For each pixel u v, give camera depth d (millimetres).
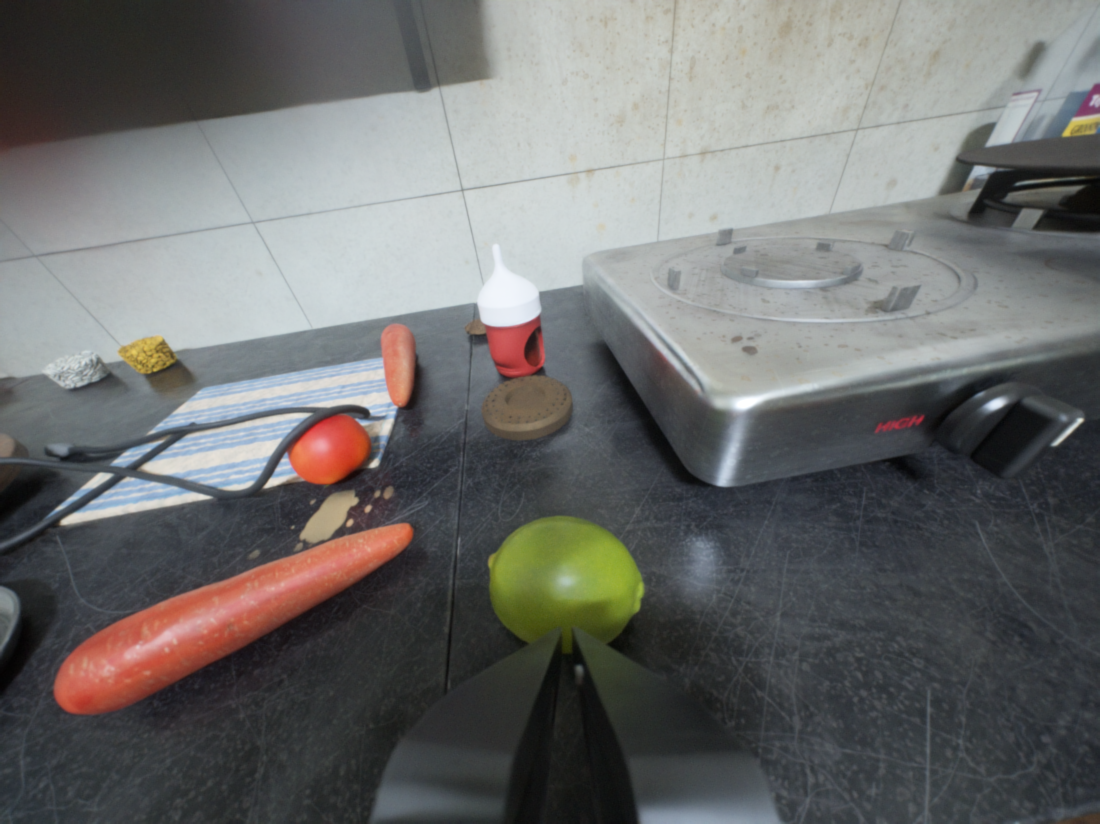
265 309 563
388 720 158
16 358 558
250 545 245
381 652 180
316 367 464
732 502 226
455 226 528
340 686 171
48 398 489
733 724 143
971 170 578
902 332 193
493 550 219
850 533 200
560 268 586
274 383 432
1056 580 170
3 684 190
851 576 182
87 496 293
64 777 156
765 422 170
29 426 429
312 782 145
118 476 311
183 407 411
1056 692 139
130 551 253
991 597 167
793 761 133
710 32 438
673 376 206
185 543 253
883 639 160
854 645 159
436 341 484
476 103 449
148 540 260
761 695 149
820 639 162
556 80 446
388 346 389
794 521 210
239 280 534
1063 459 222
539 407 307
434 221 521
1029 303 201
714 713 147
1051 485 209
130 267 505
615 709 67
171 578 231
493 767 52
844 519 208
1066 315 187
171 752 158
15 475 310
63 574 244
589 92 457
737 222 579
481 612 190
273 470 249
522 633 147
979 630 158
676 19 427
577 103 462
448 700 70
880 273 260
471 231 535
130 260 500
